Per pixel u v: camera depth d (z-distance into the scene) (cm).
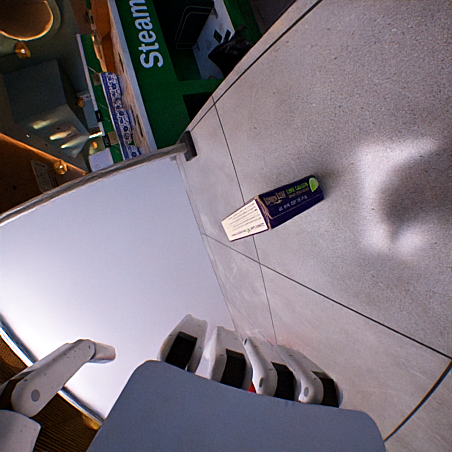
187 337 6.6
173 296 61.4
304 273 21.5
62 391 44.8
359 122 9.6
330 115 11.3
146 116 54.9
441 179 6.4
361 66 7.7
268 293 32.9
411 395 10.1
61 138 480.5
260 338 48.2
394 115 7.5
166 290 60.0
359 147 10.4
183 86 58.9
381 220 10.8
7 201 232.7
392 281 11.0
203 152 34.8
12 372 127.9
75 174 702.0
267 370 5.5
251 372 5.2
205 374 73.1
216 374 5.0
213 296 68.2
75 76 382.0
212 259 61.4
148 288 57.3
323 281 18.7
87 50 82.5
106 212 49.0
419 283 9.0
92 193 46.5
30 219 39.2
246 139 21.7
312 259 19.4
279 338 35.8
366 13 5.8
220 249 49.1
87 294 48.9
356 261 14.0
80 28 243.8
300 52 10.5
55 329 44.7
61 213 43.2
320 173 14.5
